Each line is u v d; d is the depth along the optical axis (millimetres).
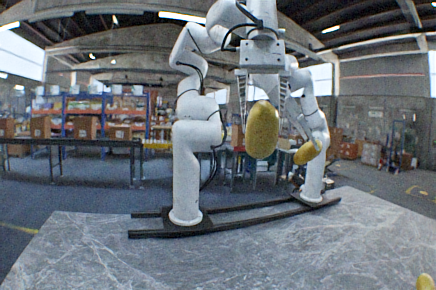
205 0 9667
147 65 24428
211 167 4209
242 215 778
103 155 4678
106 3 7562
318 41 12966
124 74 30747
